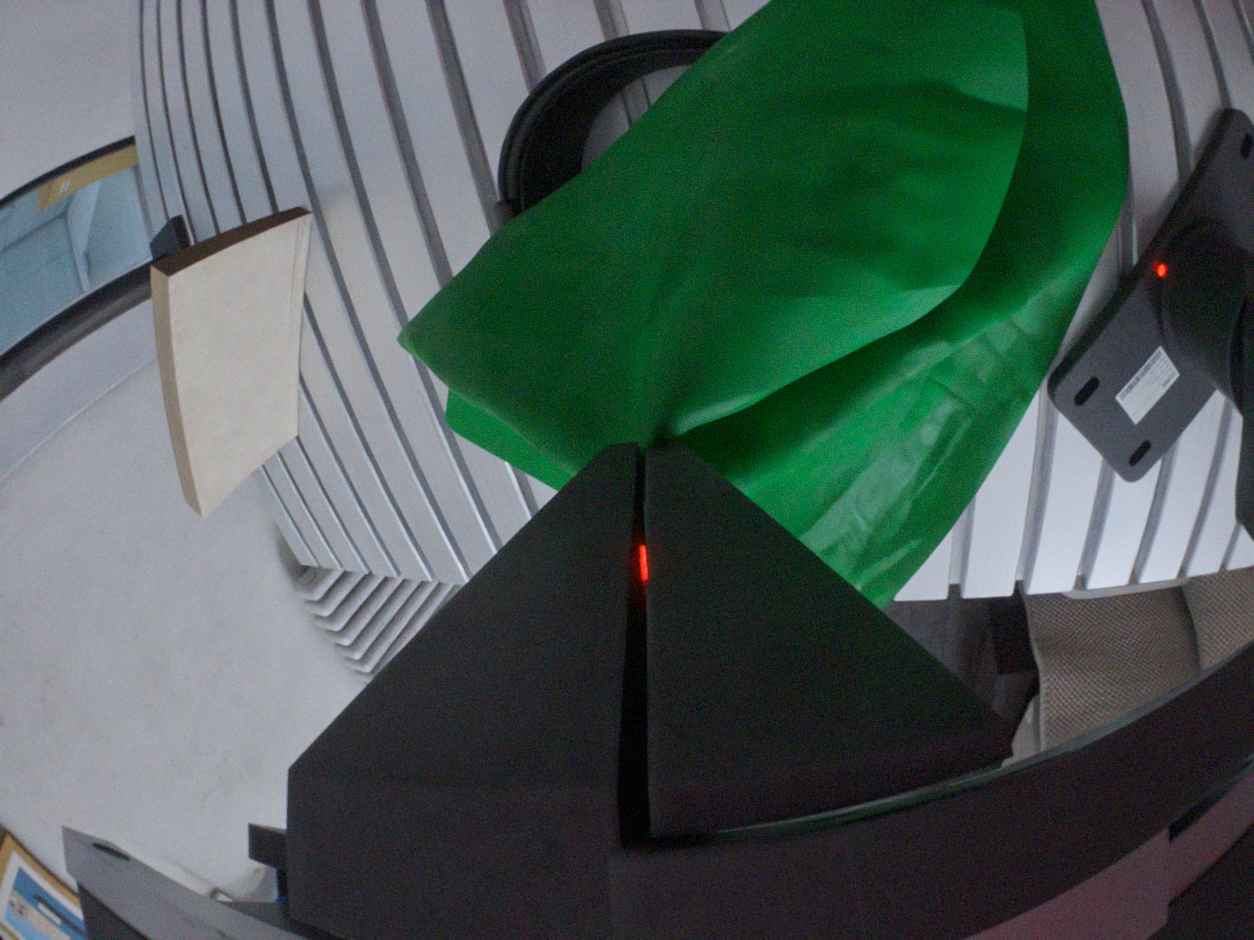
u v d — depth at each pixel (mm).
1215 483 187
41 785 305
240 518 808
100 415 549
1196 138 114
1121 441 192
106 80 303
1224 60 79
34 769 305
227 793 665
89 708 457
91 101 297
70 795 357
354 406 337
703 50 144
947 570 270
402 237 260
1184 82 102
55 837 282
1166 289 147
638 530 79
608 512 70
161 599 637
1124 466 197
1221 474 182
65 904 209
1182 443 186
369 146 235
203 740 653
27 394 403
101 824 392
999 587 265
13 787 241
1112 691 777
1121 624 877
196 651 685
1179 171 134
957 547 275
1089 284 174
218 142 254
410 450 351
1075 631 932
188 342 217
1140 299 159
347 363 319
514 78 201
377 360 310
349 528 415
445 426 328
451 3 184
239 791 690
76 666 455
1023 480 230
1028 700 1437
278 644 850
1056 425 211
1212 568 207
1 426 355
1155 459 188
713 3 173
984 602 1180
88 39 226
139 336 601
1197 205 125
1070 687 837
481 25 189
